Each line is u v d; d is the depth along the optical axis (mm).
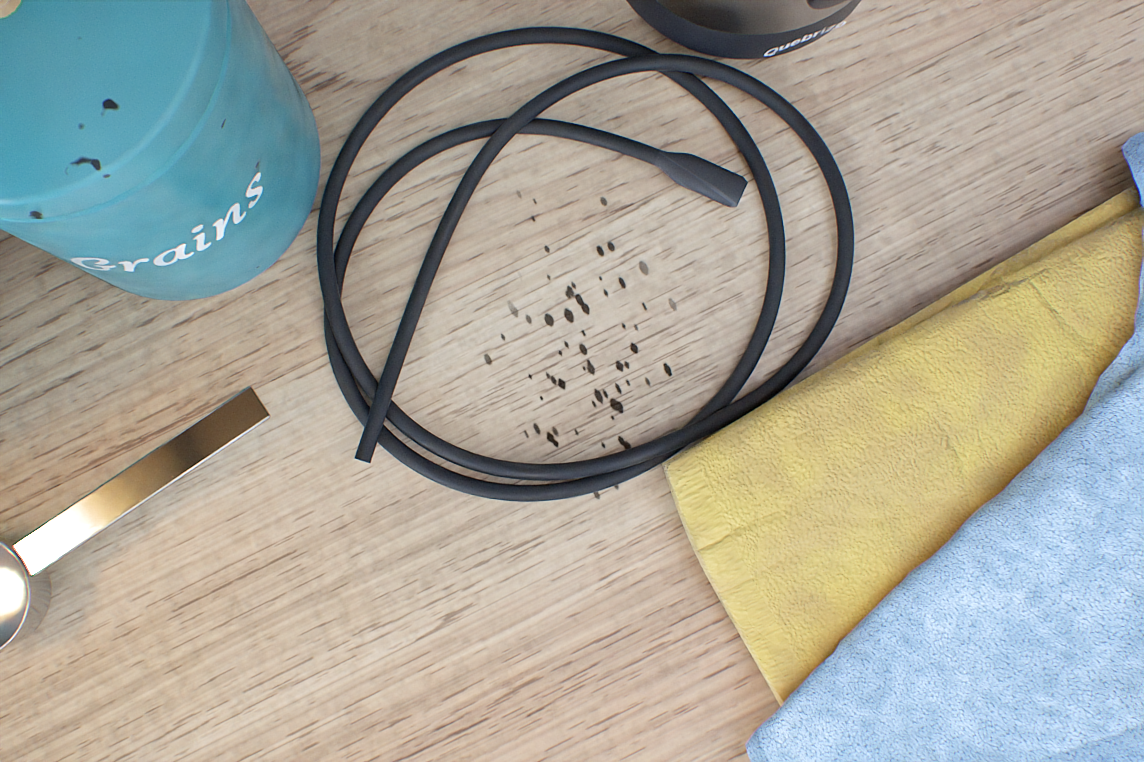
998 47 405
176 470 372
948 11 406
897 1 407
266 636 390
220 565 392
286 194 369
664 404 395
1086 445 356
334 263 395
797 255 399
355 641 389
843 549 375
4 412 397
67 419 397
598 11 407
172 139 281
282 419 396
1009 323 375
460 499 393
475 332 398
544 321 398
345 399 393
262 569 392
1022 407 375
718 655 388
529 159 403
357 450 384
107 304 400
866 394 373
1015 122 402
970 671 362
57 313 400
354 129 400
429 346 398
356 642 389
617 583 390
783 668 375
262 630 390
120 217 300
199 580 392
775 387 388
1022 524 358
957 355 373
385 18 408
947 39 405
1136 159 383
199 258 354
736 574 374
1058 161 401
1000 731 360
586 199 402
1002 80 404
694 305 398
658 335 397
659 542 391
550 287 399
